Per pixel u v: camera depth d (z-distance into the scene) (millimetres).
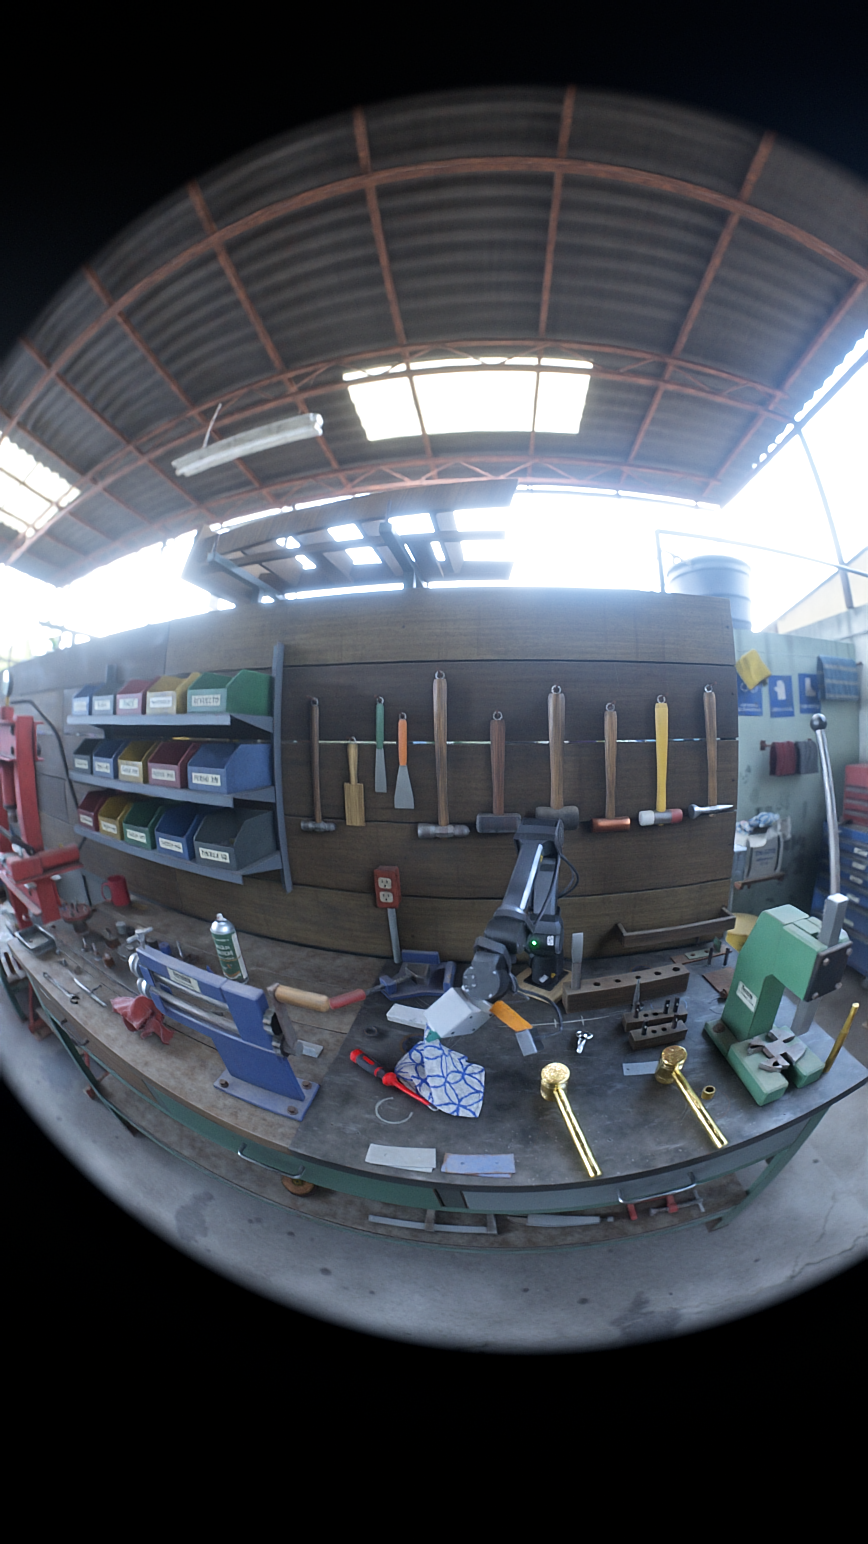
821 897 1822
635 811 971
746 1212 321
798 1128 314
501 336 2030
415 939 930
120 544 3343
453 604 967
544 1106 437
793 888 2012
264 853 837
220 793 712
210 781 711
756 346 1771
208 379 1663
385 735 947
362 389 2425
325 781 935
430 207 778
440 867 942
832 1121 567
